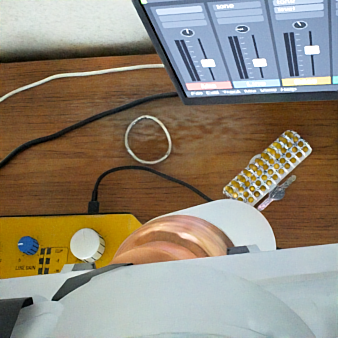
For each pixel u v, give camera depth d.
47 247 0.660
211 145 0.714
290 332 0.124
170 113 0.743
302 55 0.502
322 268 0.221
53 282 0.236
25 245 0.649
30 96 0.802
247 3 0.444
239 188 0.672
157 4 0.453
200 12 0.458
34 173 0.759
